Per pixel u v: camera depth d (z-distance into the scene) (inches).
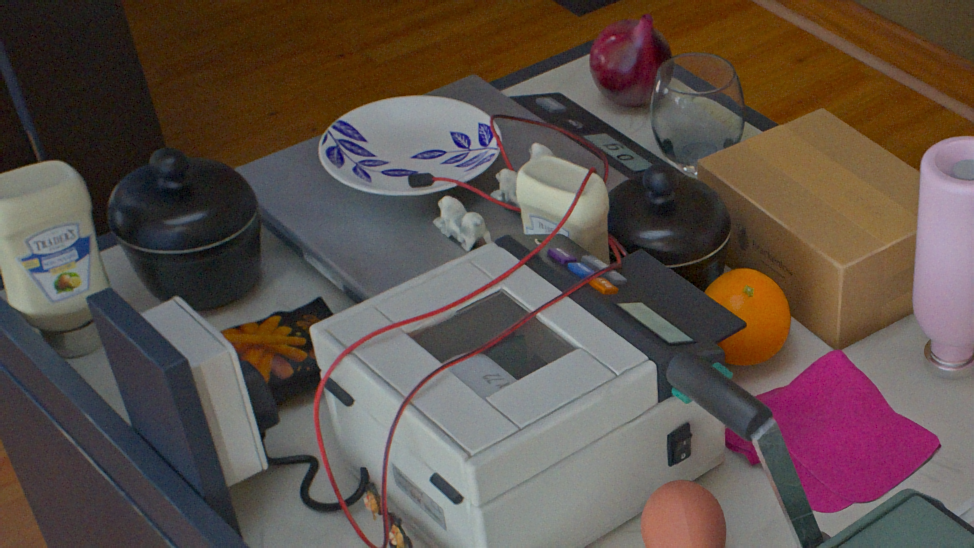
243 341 48.82
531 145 56.09
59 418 48.02
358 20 137.75
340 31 136.33
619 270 48.42
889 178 52.77
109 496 47.58
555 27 137.96
